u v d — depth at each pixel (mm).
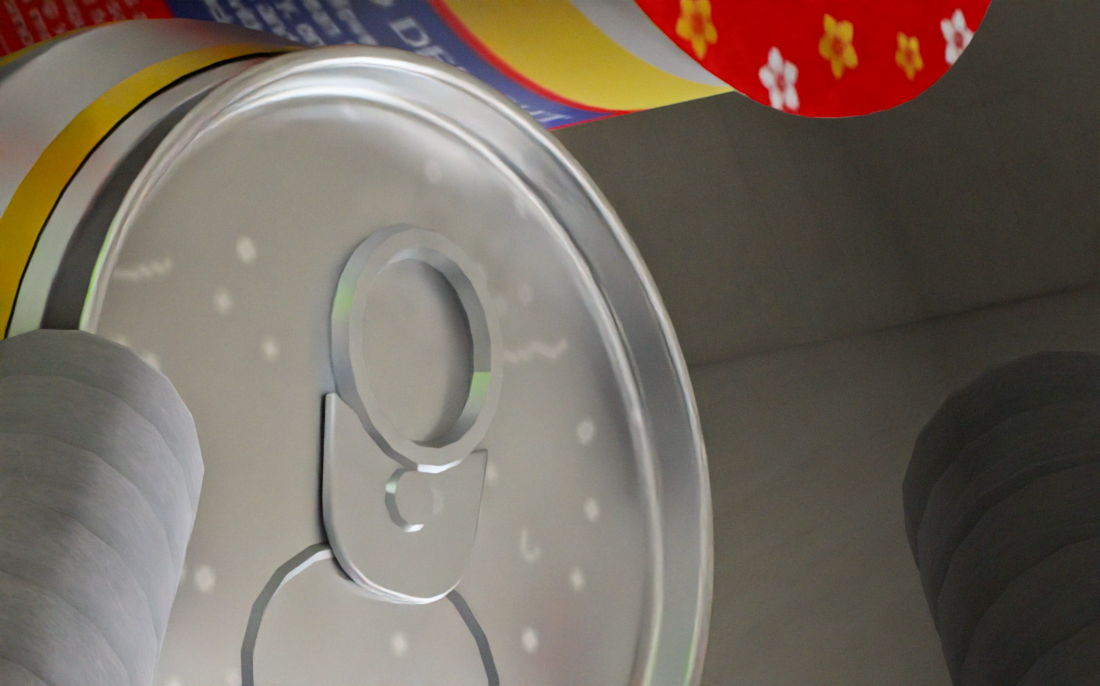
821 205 930
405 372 166
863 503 710
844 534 688
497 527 170
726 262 967
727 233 962
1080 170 858
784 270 951
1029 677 106
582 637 174
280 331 159
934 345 867
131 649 112
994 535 114
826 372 889
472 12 215
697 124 953
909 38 221
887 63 219
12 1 250
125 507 118
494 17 214
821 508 721
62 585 110
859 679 572
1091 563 108
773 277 955
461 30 218
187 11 234
